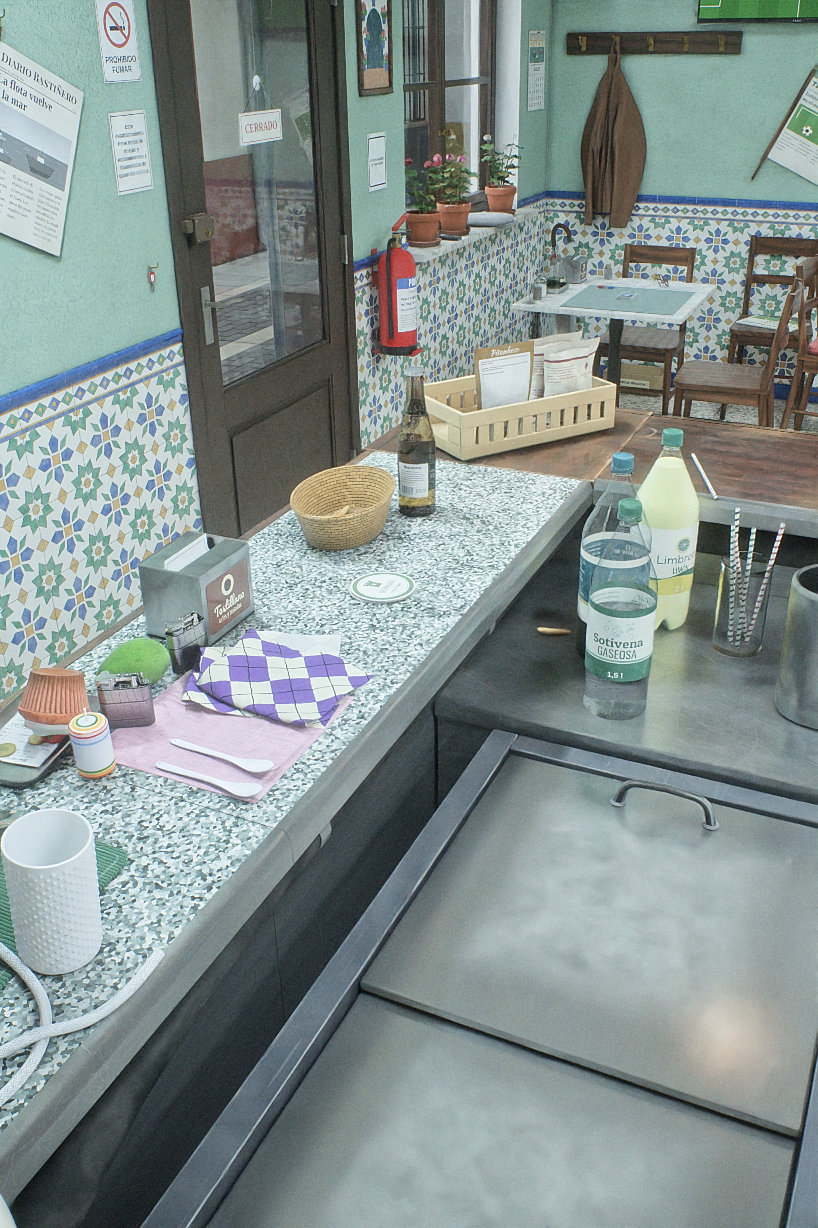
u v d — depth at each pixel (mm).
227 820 1068
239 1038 1251
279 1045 1090
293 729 1205
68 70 2598
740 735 1519
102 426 2956
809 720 1524
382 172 4121
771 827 1383
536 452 1981
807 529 1726
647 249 5222
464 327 5134
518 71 5181
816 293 4986
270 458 3780
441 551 1611
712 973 1170
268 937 1272
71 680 1163
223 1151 984
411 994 1154
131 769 1145
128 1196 1089
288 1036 1100
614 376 4778
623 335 5182
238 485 3627
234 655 1299
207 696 1257
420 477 1691
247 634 1362
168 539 3324
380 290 4170
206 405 3371
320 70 3601
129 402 3039
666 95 5361
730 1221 937
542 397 2060
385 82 4008
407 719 1272
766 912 1249
